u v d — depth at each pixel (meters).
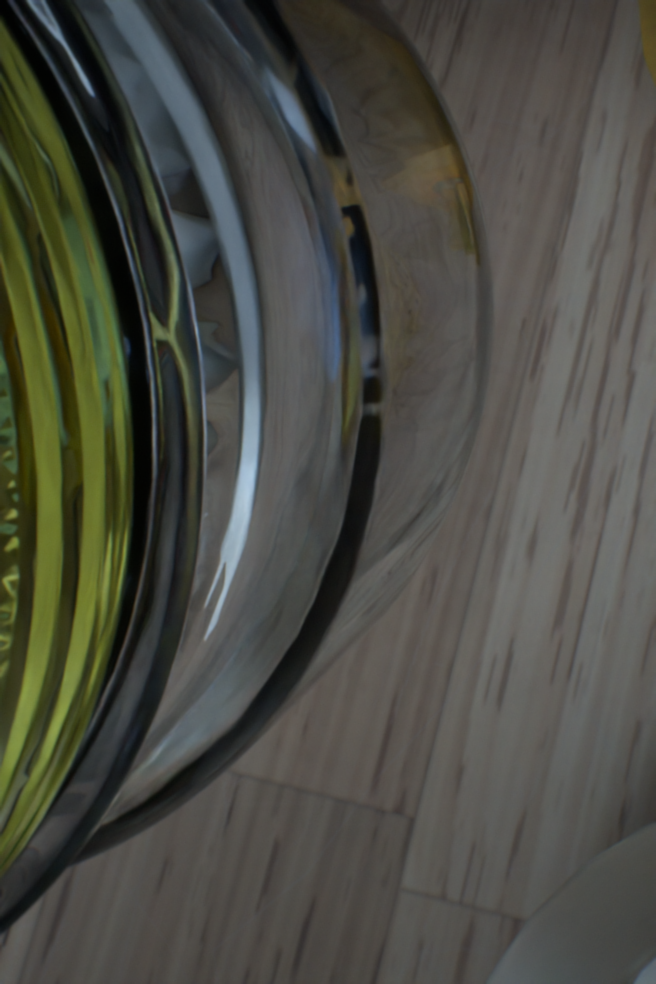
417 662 0.209
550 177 0.227
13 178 0.070
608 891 0.157
